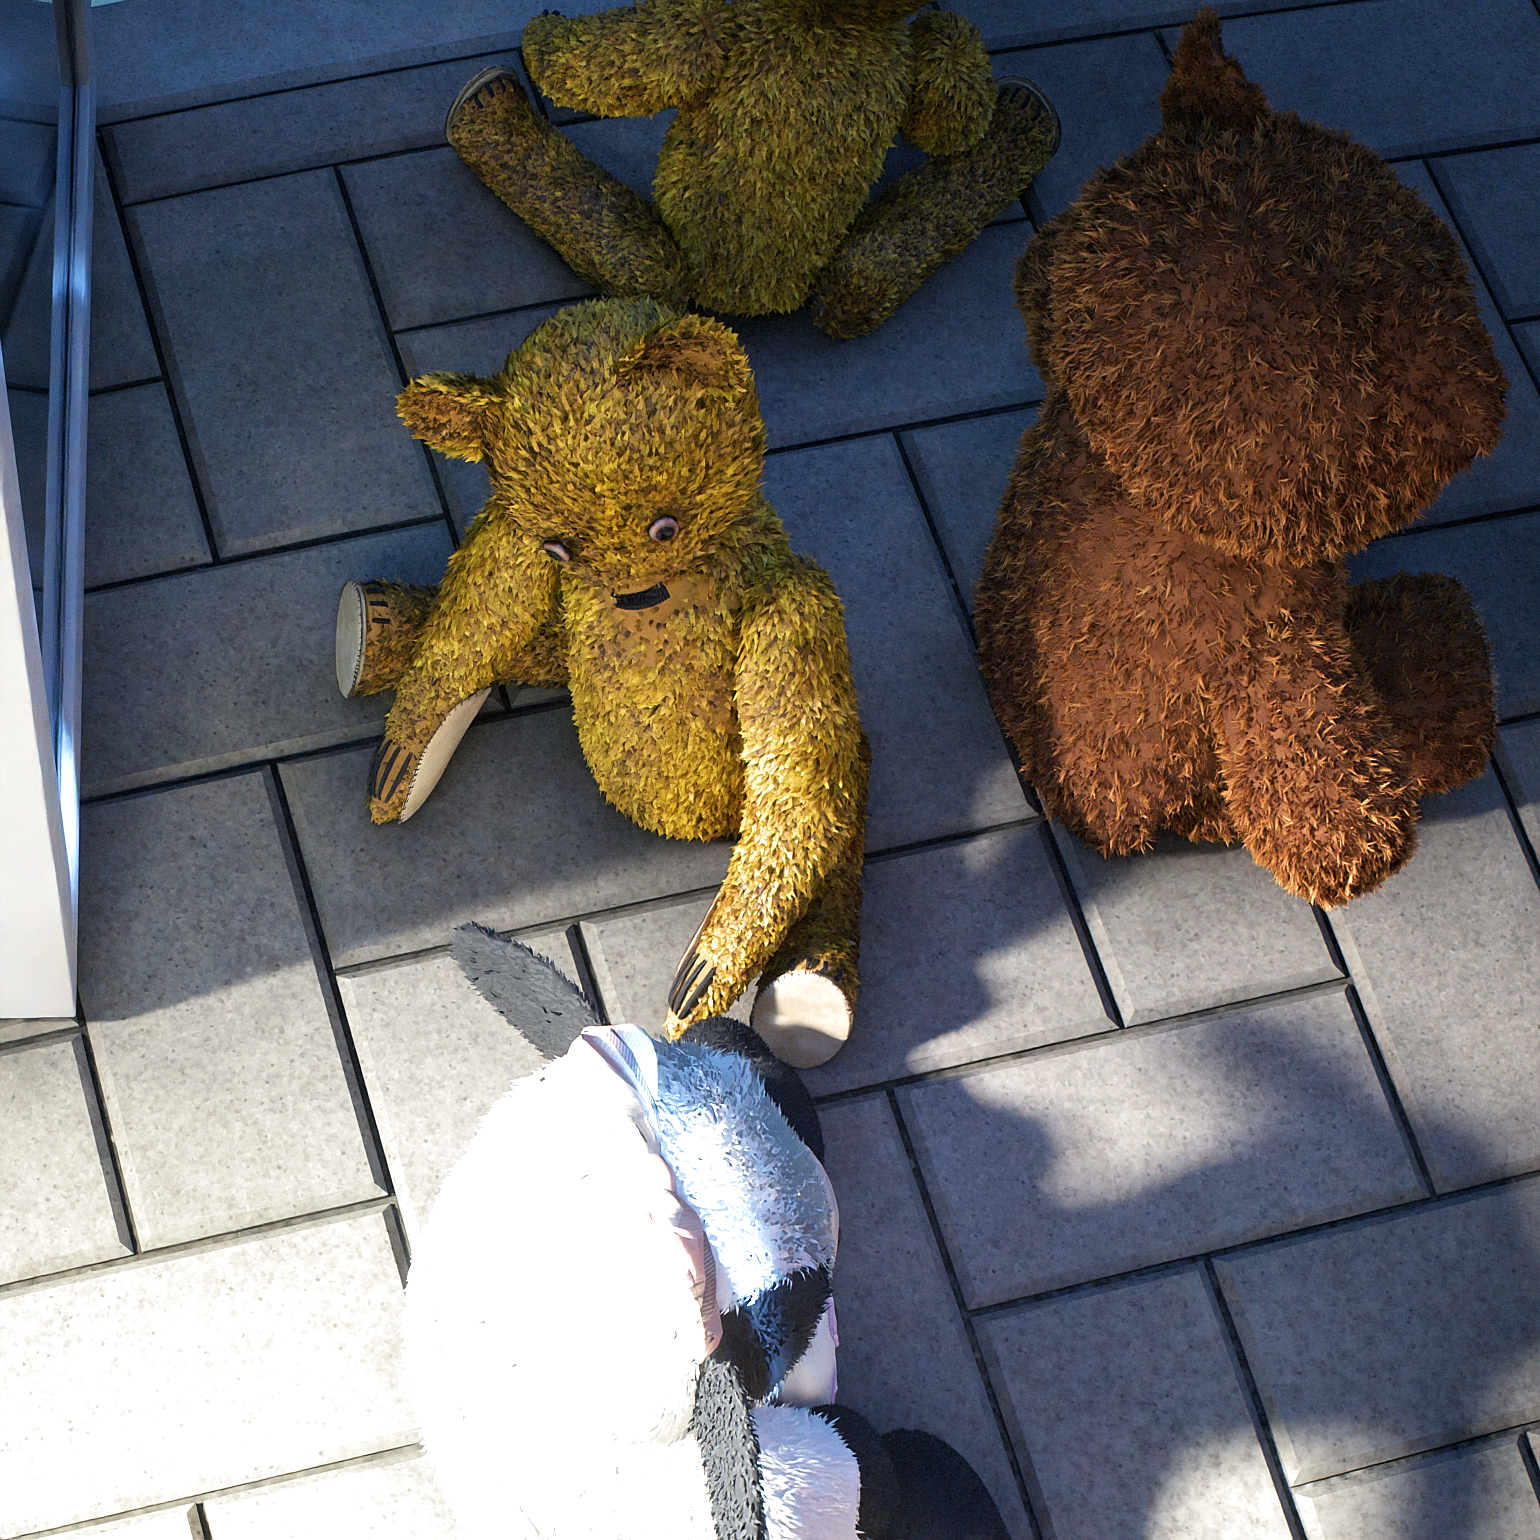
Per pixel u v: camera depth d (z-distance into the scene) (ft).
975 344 5.261
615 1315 3.753
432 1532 4.522
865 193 5.012
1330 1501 4.542
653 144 5.409
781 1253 3.784
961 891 4.888
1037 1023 4.809
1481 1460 4.565
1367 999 4.841
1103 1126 4.752
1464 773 4.795
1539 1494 4.554
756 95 4.823
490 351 5.241
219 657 5.026
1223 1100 4.769
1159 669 4.454
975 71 4.860
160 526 5.114
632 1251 3.745
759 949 4.582
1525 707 5.030
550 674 4.907
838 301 5.128
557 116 5.436
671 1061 3.854
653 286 5.128
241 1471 4.555
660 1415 3.823
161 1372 4.604
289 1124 4.739
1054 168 5.403
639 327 4.175
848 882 4.744
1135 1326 4.639
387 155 5.414
